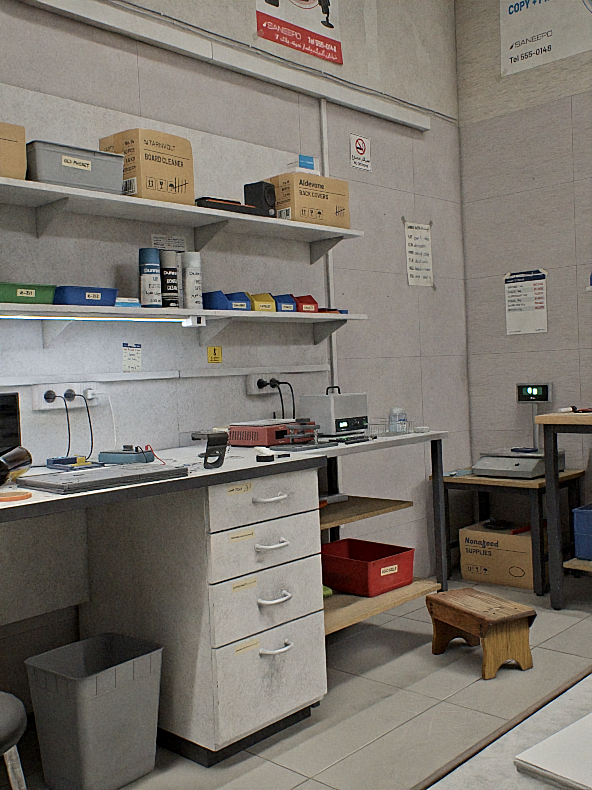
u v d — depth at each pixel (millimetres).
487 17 4079
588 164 3761
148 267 2578
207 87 2982
